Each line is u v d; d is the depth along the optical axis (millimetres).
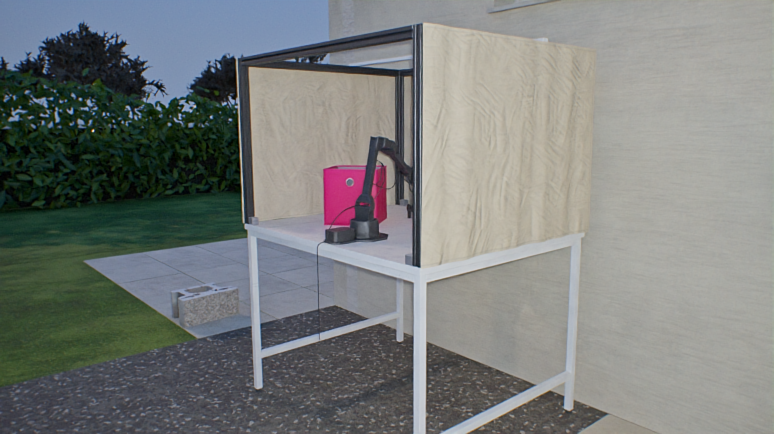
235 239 7237
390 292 4016
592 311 2842
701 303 2447
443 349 3655
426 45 1896
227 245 6858
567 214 2581
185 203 10596
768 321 2263
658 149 2516
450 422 2759
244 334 3935
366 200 2521
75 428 2722
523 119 2273
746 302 2315
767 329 2268
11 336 3928
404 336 3883
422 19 3508
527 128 2303
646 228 2593
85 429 2712
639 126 2569
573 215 2616
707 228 2397
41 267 5848
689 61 2382
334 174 2831
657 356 2617
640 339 2669
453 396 3023
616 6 2590
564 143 2480
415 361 2098
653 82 2502
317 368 3379
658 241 2558
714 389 2444
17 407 2928
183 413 2858
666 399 2606
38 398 3024
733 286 2345
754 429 2342
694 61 2368
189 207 10074
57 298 4791
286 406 2924
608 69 2650
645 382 2673
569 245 2651
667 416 2611
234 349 3672
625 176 2642
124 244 6950
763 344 2285
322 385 3158
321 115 3206
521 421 2765
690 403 2526
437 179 2001
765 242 2242
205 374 3305
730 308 2363
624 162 2638
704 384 2473
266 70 2958
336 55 4200
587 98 2569
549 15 2850
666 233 2528
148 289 5034
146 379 3244
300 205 3170
